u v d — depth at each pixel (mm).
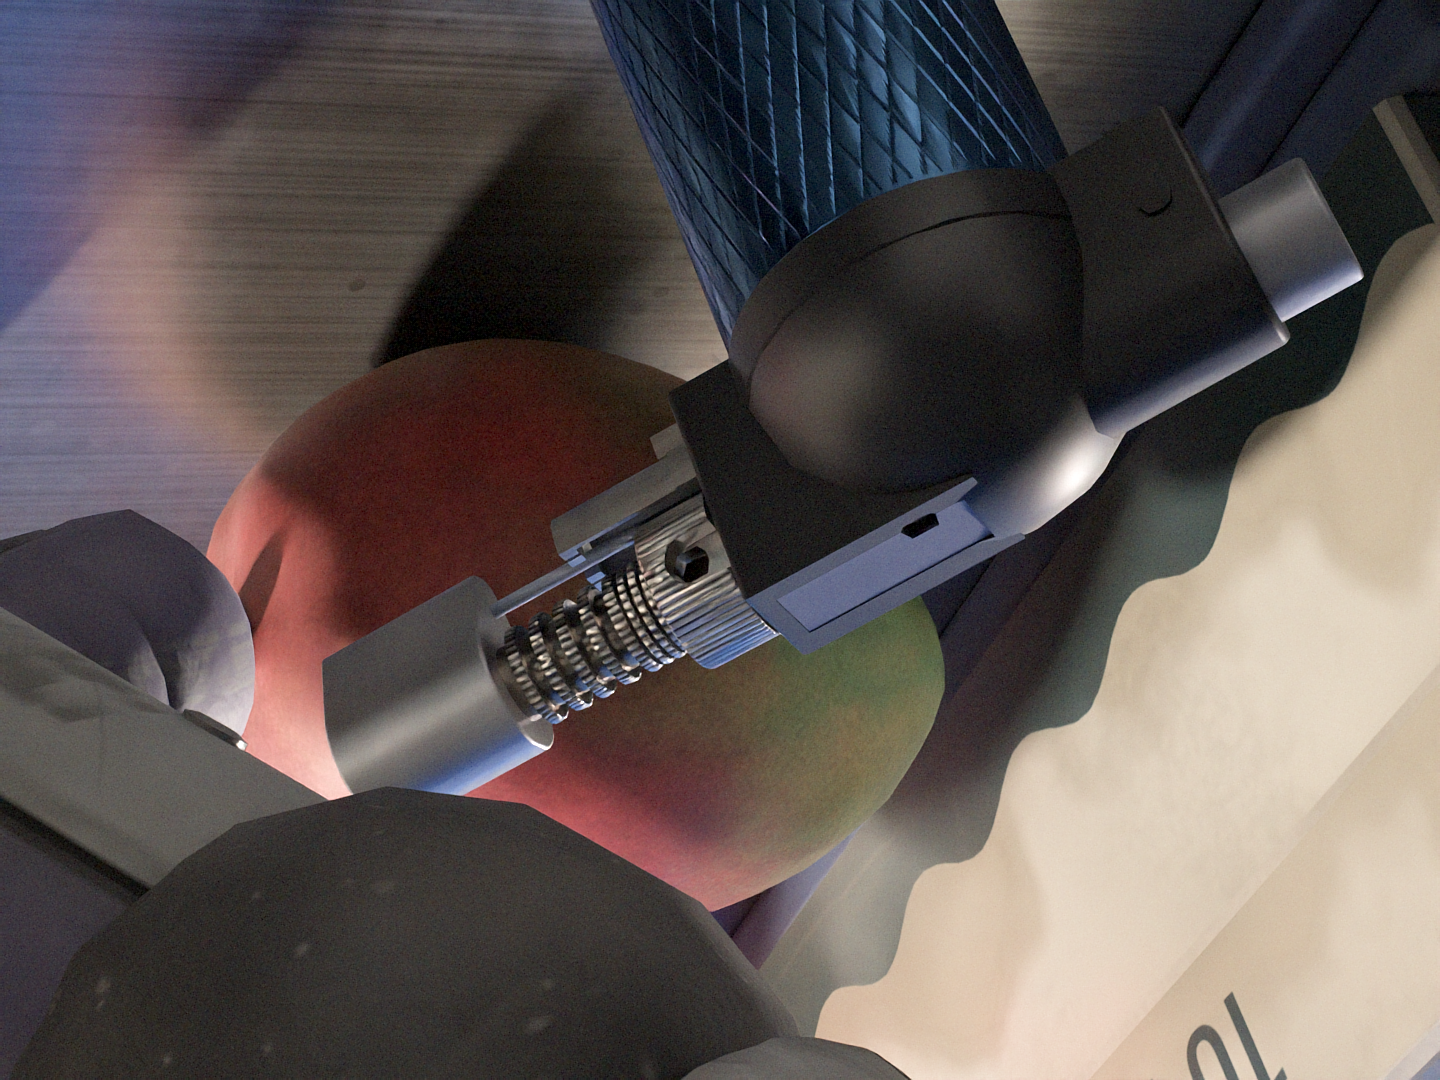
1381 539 499
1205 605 538
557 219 506
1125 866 559
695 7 329
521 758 329
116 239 479
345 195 486
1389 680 499
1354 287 503
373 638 335
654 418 478
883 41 320
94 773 93
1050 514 320
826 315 309
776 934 676
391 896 87
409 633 333
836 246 310
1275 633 522
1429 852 482
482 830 90
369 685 330
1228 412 531
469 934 86
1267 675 524
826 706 494
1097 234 312
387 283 506
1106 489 561
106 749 94
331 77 465
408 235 498
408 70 469
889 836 626
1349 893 499
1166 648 548
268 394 519
